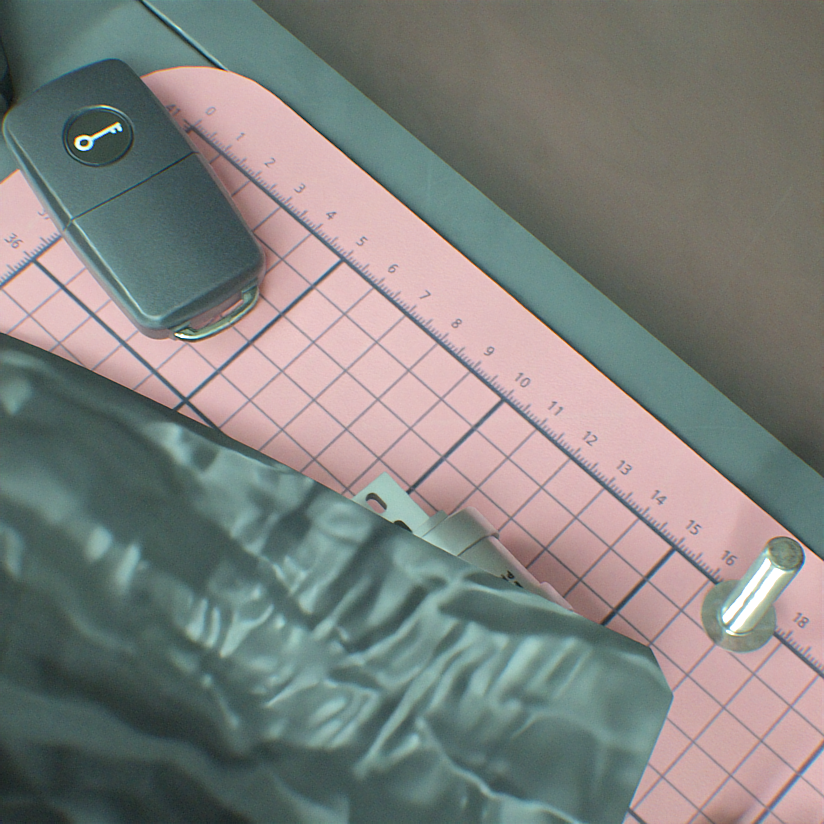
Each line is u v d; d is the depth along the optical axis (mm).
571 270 406
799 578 376
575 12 333
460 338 395
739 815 355
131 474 367
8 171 409
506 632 334
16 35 424
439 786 339
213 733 351
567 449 385
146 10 429
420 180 414
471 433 385
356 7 395
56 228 401
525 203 401
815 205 320
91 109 397
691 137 334
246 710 353
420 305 397
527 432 386
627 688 326
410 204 411
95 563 362
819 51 289
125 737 349
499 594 334
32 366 379
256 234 403
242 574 359
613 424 388
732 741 361
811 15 284
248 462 365
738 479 387
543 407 389
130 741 348
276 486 361
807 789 358
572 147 368
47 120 395
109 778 343
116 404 374
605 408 389
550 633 331
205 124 413
